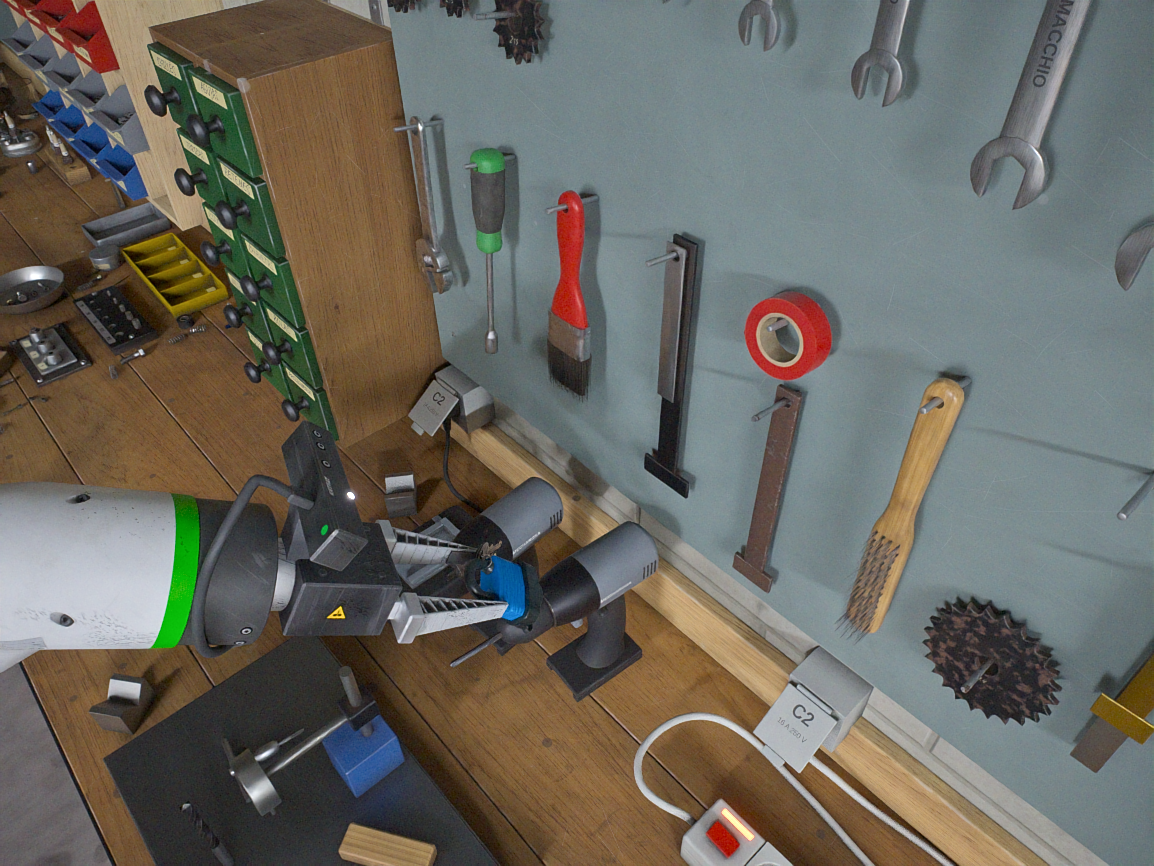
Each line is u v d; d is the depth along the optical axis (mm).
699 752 929
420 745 942
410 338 1138
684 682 994
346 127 920
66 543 493
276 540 570
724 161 624
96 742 951
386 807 851
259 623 564
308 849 822
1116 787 623
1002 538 594
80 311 1573
